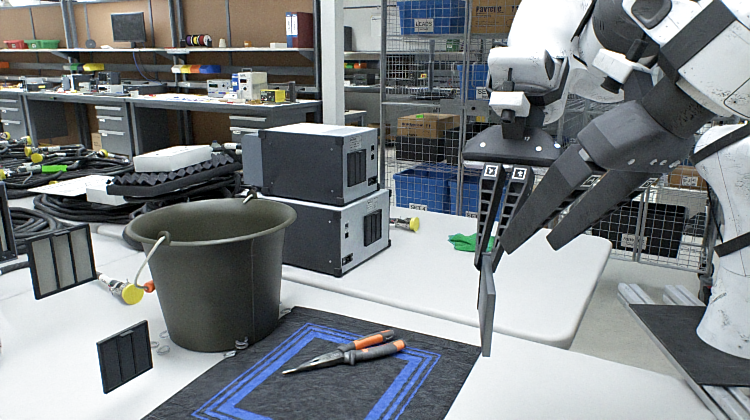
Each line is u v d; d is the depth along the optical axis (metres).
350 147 1.382
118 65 6.238
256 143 1.480
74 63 6.410
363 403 0.890
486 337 0.519
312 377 0.962
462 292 1.323
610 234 3.166
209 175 1.702
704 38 0.376
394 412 0.868
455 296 1.300
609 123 0.428
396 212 2.003
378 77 8.039
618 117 0.429
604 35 0.606
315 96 5.040
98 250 1.599
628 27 0.579
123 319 1.180
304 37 4.797
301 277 1.410
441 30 3.229
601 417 0.864
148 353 0.895
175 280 0.988
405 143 3.520
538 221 0.488
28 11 6.969
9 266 1.432
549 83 0.621
